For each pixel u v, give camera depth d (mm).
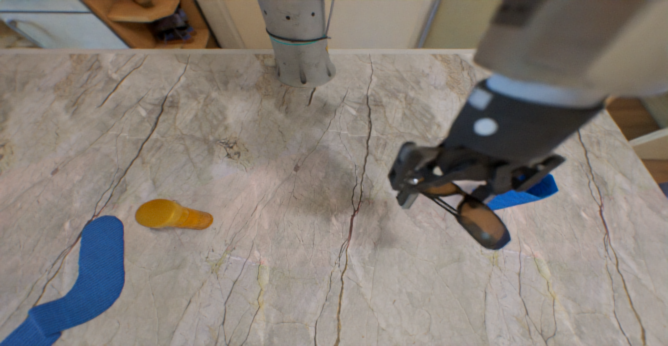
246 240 415
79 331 352
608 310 378
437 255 410
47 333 326
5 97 545
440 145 189
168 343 348
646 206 458
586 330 365
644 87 100
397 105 558
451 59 632
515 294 385
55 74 580
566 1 85
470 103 154
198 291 378
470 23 1226
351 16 1202
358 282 389
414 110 552
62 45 1052
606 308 379
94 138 501
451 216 441
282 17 413
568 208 453
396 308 373
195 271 391
